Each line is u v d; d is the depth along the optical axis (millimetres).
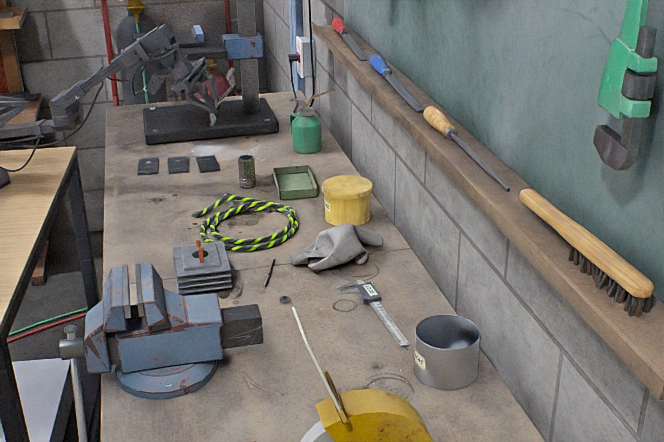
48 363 2474
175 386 1302
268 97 2683
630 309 876
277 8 3229
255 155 2227
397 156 1886
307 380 1338
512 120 1223
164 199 1981
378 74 1706
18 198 2041
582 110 1022
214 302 1356
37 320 3157
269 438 1215
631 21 828
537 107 1139
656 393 773
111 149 2287
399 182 1894
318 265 1628
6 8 3207
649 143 891
